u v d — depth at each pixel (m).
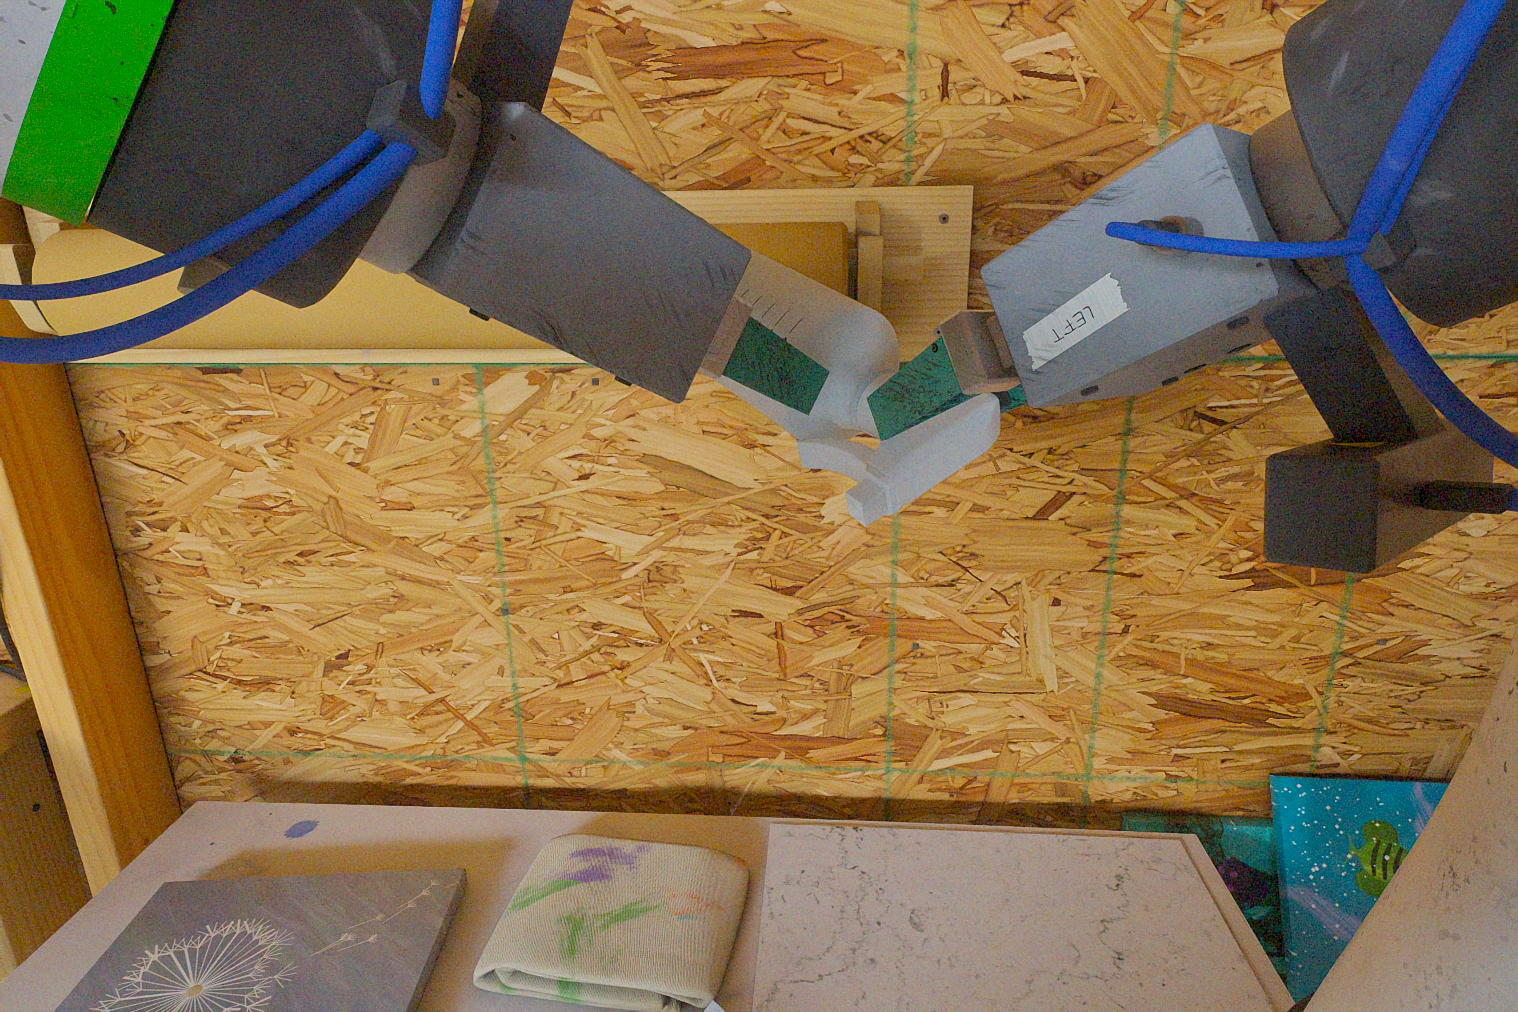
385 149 0.209
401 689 0.914
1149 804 0.892
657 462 0.817
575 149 0.246
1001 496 0.803
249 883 0.765
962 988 0.669
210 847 0.837
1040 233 0.302
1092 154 0.710
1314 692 0.841
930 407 0.350
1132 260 0.280
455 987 0.680
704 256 0.279
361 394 0.818
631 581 0.857
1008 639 0.847
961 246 0.721
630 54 0.712
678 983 0.654
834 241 0.633
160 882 0.795
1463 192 0.217
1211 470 0.782
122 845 0.902
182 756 0.960
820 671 0.873
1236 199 0.256
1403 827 0.839
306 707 0.929
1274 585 0.811
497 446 0.824
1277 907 0.887
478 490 0.839
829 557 0.834
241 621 0.902
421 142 0.207
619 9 0.702
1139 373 0.312
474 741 0.928
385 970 0.675
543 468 0.827
